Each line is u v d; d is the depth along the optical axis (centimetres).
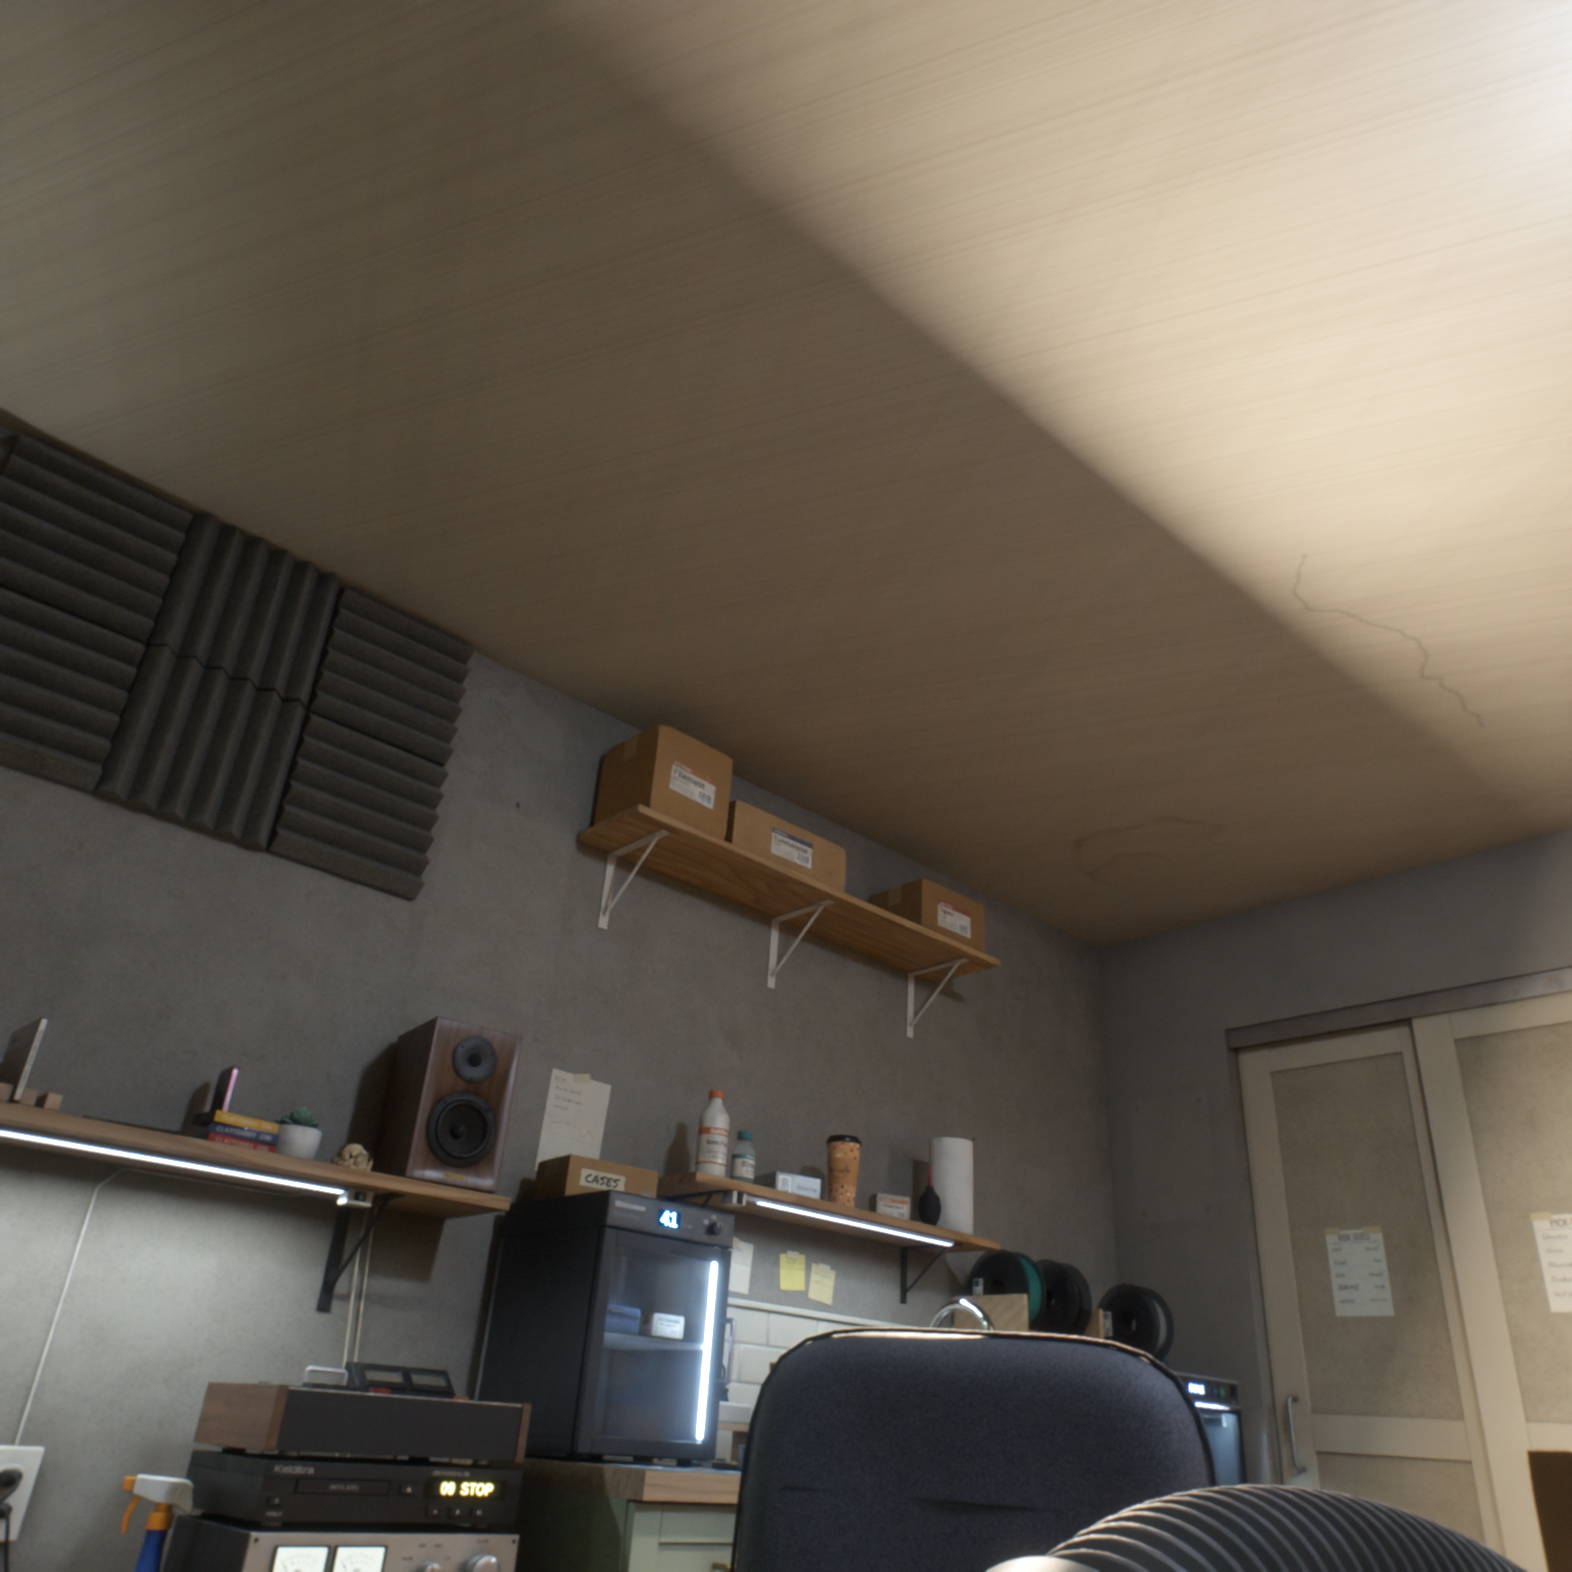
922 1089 337.8
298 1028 228.3
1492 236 171.8
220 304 196.7
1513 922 324.3
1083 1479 110.0
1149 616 252.9
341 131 168.8
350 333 200.2
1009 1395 115.4
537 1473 203.7
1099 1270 366.3
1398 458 209.7
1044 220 173.8
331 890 240.6
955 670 274.8
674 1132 278.1
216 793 227.4
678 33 154.0
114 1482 189.4
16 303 199.5
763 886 300.4
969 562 241.2
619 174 171.7
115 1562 186.7
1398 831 329.1
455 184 174.8
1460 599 241.8
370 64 160.2
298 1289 215.0
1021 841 349.1
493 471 226.9
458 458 224.5
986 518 229.6
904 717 293.9
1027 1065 372.4
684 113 163.2
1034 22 150.1
